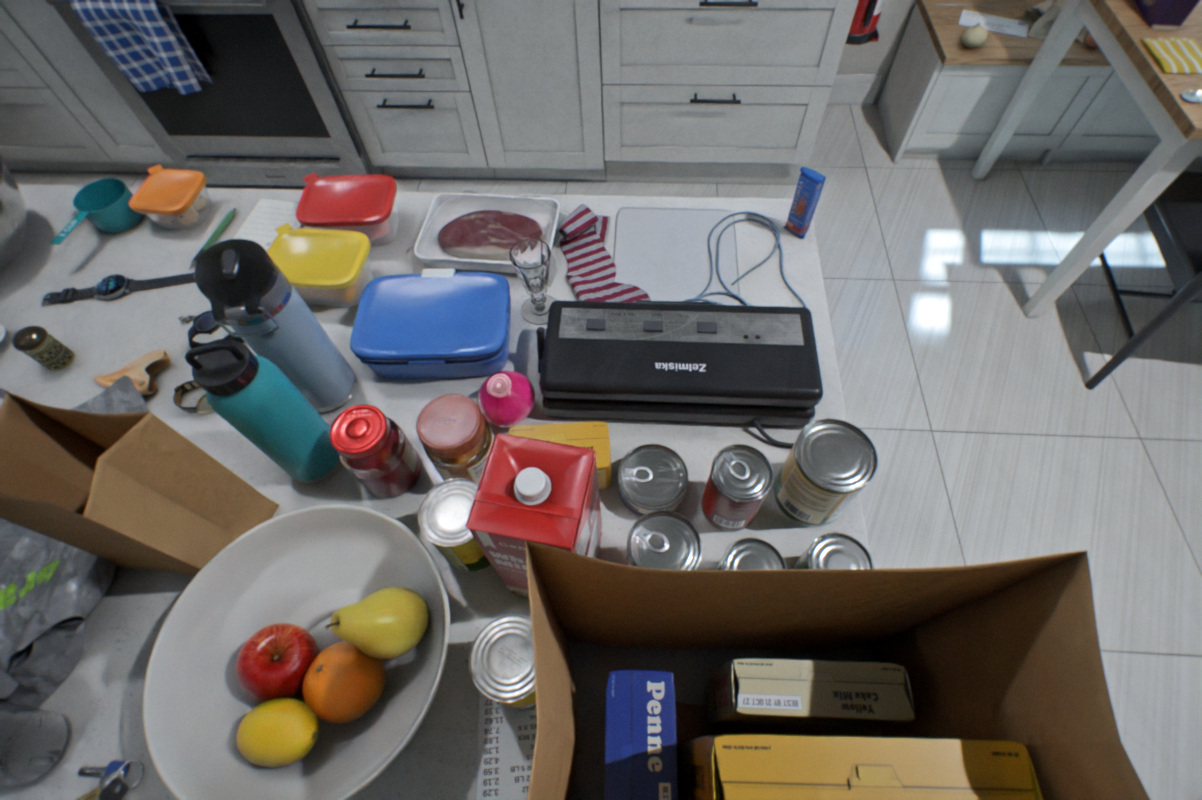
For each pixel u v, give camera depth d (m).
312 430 0.706
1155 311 2.017
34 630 0.638
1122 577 1.572
